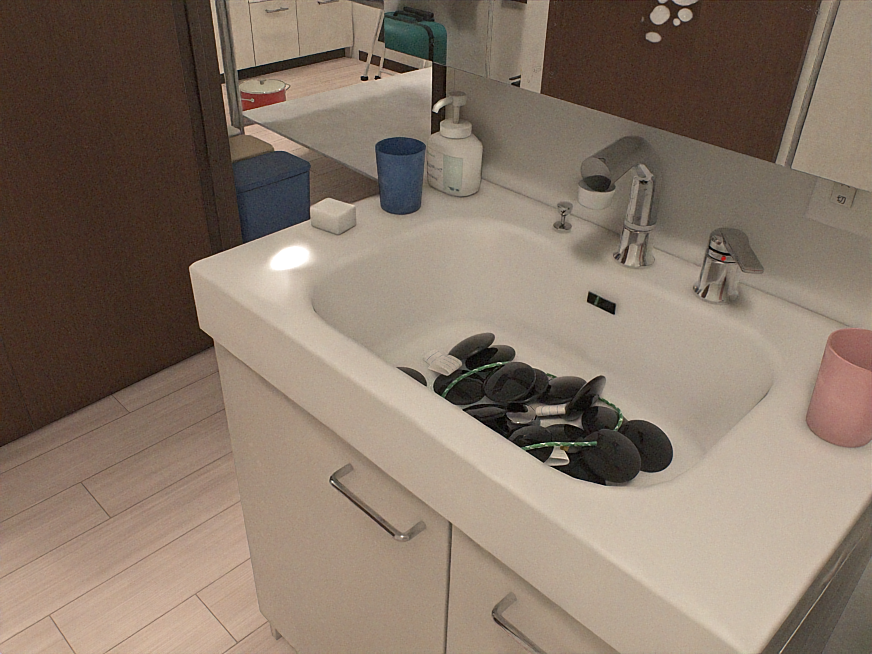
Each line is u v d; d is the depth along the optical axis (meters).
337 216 1.011
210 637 1.422
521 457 0.684
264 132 3.611
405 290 1.052
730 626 0.546
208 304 0.956
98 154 1.697
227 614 1.463
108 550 1.581
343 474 0.876
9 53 1.487
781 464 0.684
